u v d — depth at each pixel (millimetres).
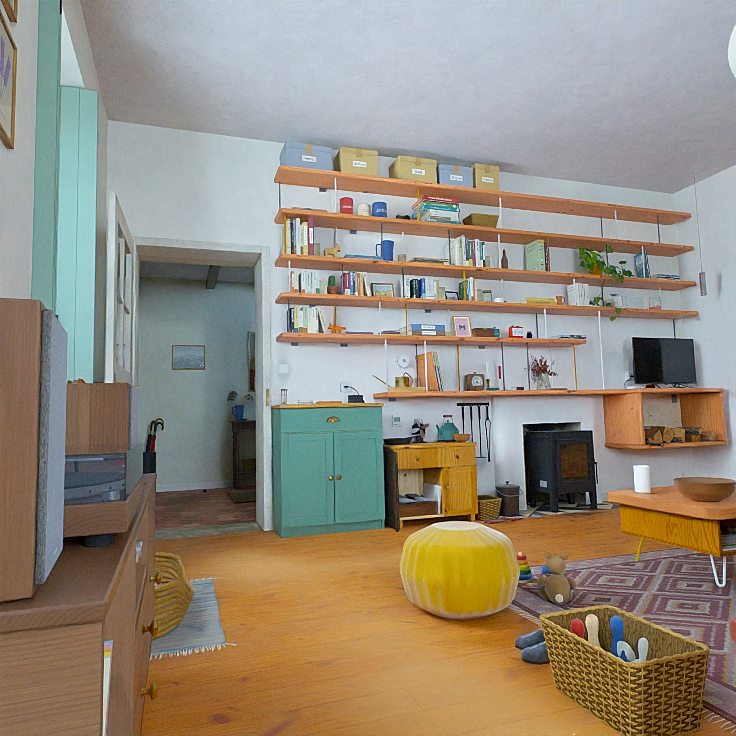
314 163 4330
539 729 1464
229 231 4332
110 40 3279
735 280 5168
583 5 3098
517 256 5147
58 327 644
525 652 1861
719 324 5317
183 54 3418
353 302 4415
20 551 553
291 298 4211
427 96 3930
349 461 4096
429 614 2330
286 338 4185
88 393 1747
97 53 3390
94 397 1750
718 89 3948
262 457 4285
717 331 5336
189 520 4726
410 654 1943
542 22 3222
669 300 5672
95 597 563
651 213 5395
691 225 5611
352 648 2007
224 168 4367
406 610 2385
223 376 7137
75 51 2833
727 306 5241
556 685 1665
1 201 1650
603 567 2949
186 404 6964
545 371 4852
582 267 5368
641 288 5536
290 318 4192
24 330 572
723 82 3866
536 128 4412
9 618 526
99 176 3708
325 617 2327
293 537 3926
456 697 1640
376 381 4596
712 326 5386
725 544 2353
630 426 4966
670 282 5345
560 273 4951
